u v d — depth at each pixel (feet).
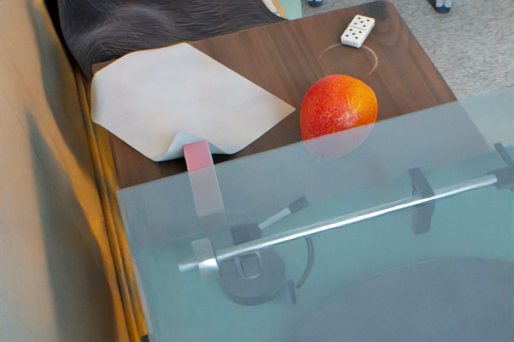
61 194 2.727
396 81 2.428
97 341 2.539
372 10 2.670
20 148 2.256
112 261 3.569
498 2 6.139
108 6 3.363
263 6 3.607
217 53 2.529
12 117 2.279
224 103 2.368
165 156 2.163
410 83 2.421
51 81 3.387
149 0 3.484
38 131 2.654
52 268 2.183
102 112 2.353
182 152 2.172
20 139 2.297
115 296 3.305
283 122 2.314
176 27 3.398
